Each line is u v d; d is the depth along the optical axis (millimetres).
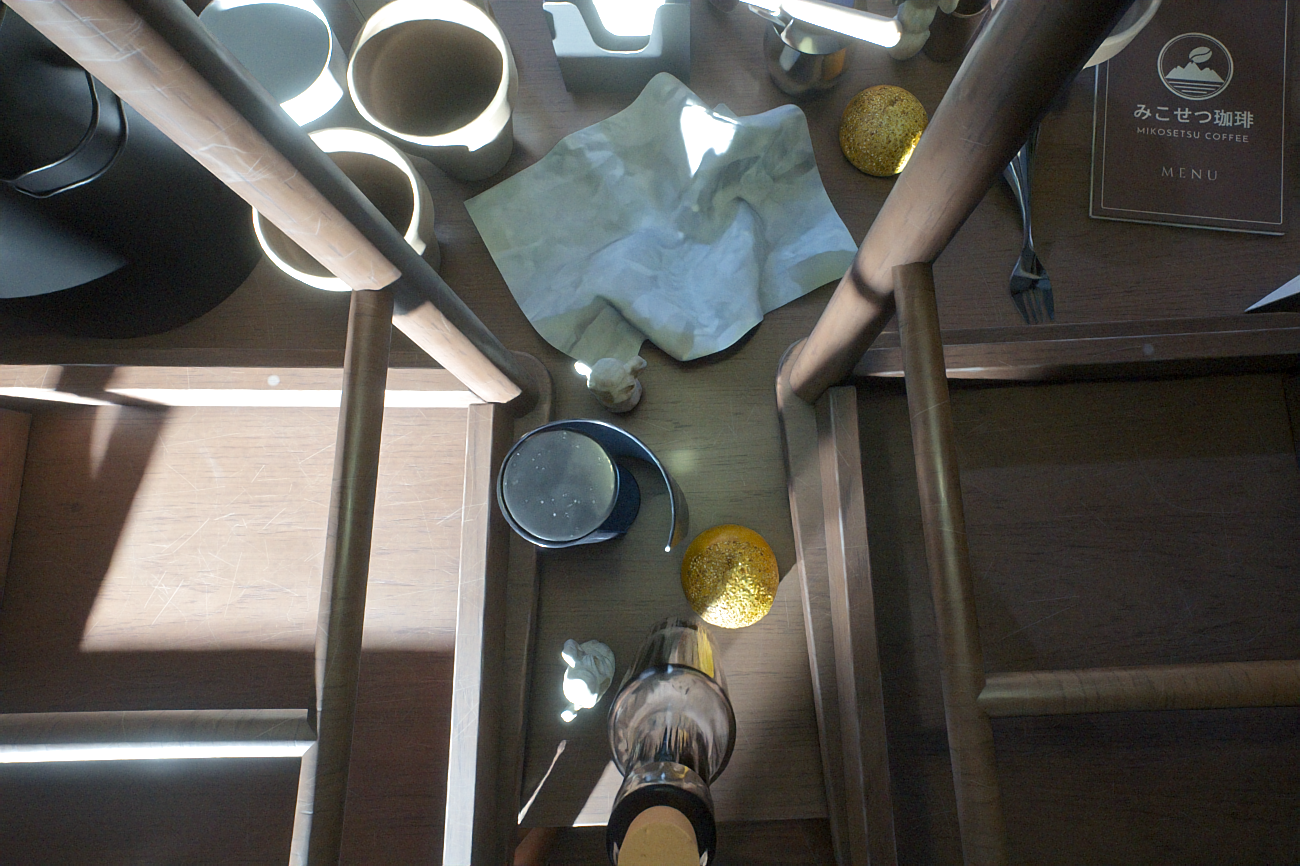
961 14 520
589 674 409
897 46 543
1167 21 567
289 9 461
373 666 454
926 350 249
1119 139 552
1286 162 550
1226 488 473
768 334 536
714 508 517
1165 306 541
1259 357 441
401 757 446
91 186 405
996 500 471
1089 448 476
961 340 487
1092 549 466
